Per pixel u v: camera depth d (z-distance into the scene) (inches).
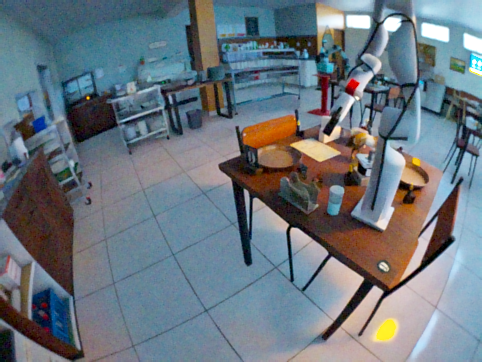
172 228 66.31
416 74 14.45
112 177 97.61
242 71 142.27
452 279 37.26
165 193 82.33
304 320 39.79
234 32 222.64
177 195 80.65
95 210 76.15
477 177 71.74
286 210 26.60
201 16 116.56
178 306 44.32
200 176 90.36
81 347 30.58
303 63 221.17
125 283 49.00
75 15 84.47
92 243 60.97
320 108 159.86
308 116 145.12
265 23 237.20
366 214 23.23
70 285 41.53
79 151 141.22
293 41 237.89
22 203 32.27
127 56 169.75
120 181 93.43
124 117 113.57
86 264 53.35
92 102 151.49
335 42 229.77
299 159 35.45
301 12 202.76
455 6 61.01
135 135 119.75
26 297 21.58
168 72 205.39
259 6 211.31
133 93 102.80
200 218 69.45
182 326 40.03
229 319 41.58
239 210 41.78
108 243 61.17
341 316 26.99
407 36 13.58
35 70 76.52
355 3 156.32
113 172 102.00
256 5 204.99
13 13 28.30
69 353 25.28
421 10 108.29
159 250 58.94
